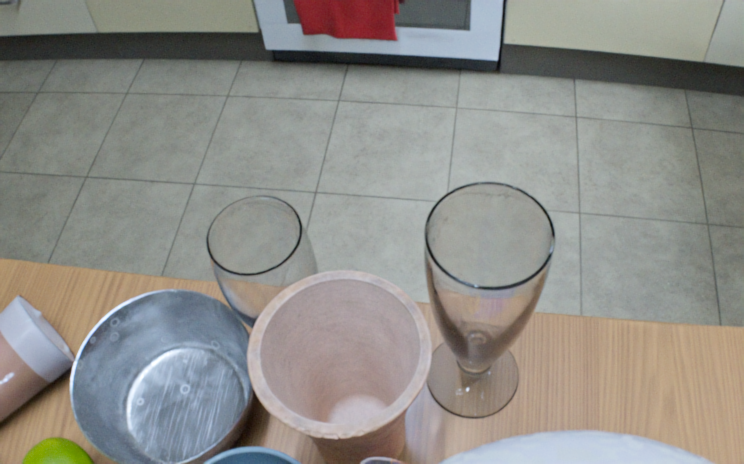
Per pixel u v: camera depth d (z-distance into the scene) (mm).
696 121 1702
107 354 540
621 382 546
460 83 1812
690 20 1517
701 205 1554
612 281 1456
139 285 622
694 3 1476
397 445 496
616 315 1411
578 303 1432
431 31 1662
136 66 1934
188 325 568
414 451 525
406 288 1476
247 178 1669
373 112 1768
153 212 1628
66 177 1710
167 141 1755
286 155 1703
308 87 1834
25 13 1760
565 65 1770
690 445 511
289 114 1781
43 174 1722
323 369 486
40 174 1722
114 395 547
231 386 561
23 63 1992
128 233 1597
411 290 1472
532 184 1612
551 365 558
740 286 1428
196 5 1689
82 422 485
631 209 1558
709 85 1738
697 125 1694
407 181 1636
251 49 1873
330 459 490
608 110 1734
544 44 1652
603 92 1771
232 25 1732
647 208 1557
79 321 604
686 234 1512
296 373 457
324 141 1721
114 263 1551
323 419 516
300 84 1842
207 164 1702
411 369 427
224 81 1869
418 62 1815
